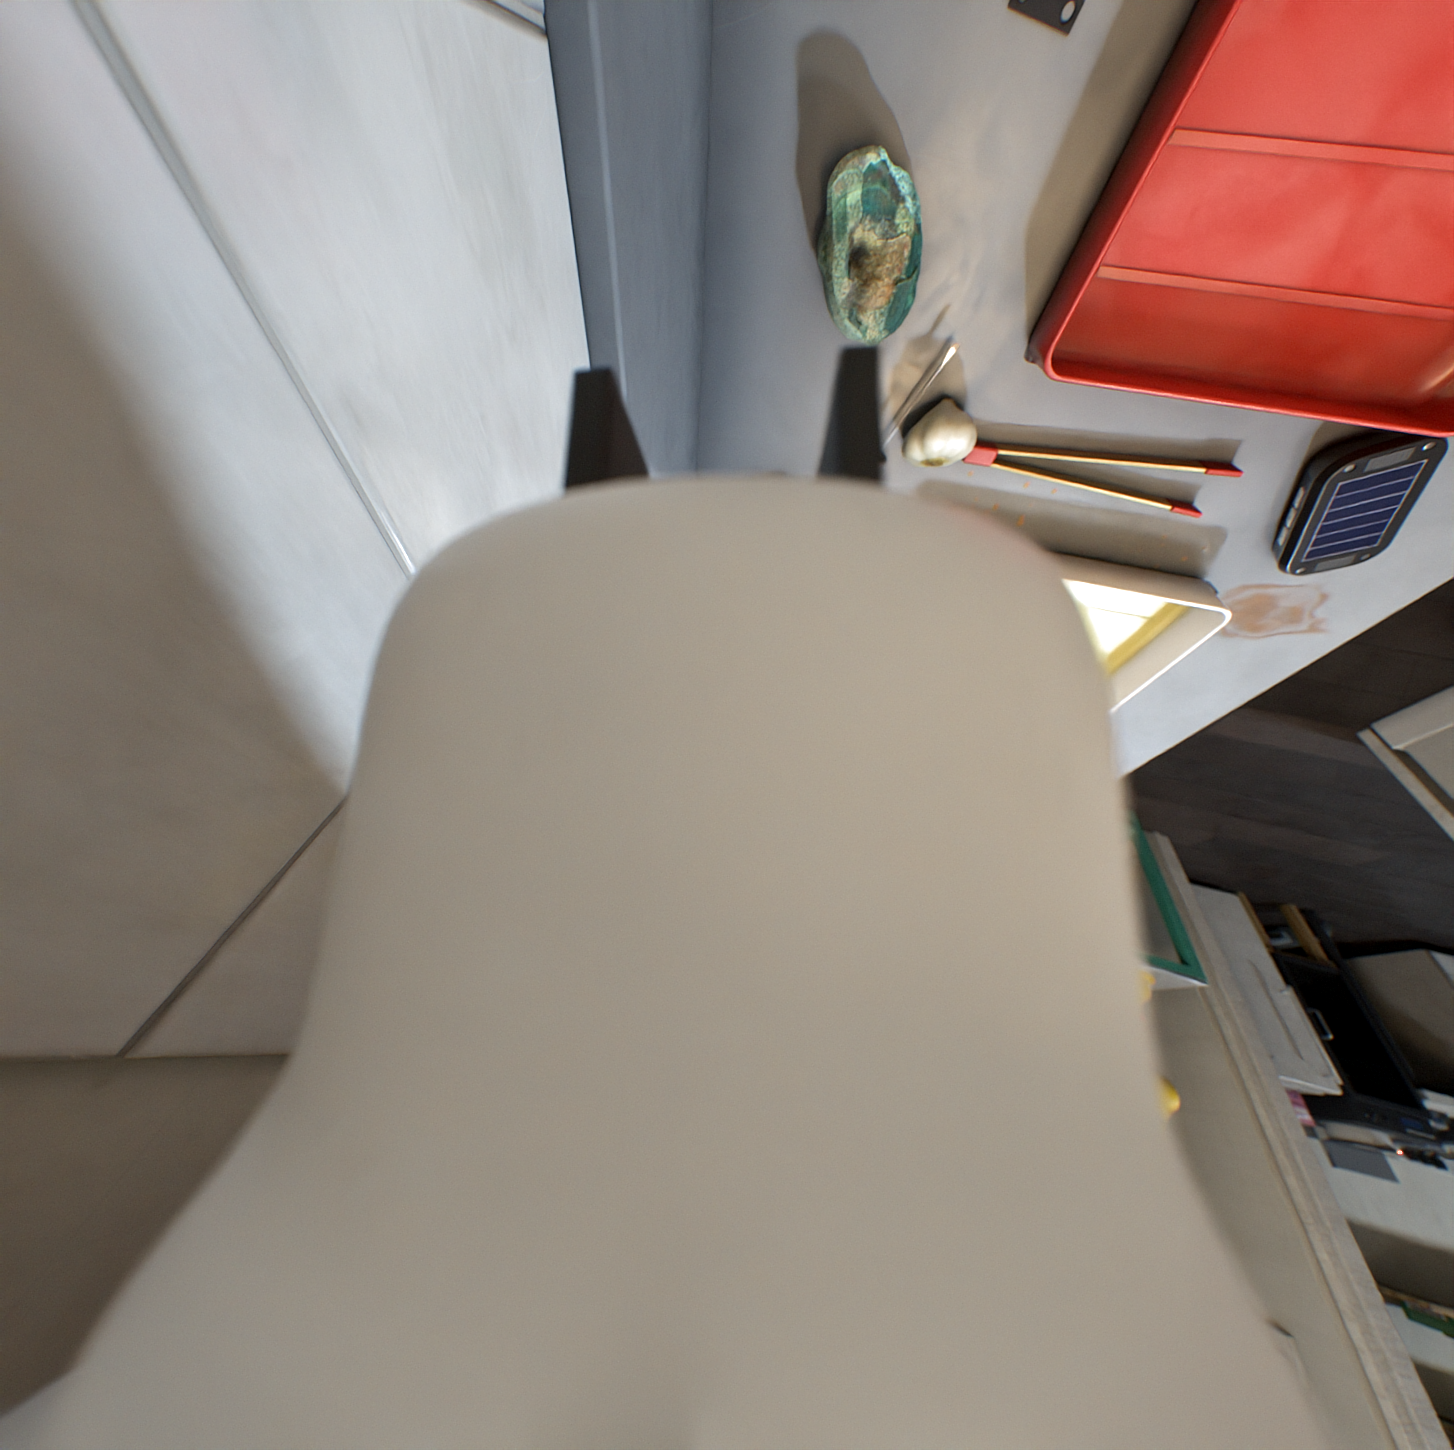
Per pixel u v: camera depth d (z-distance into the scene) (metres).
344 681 0.120
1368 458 0.259
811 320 0.289
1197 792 1.730
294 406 0.094
